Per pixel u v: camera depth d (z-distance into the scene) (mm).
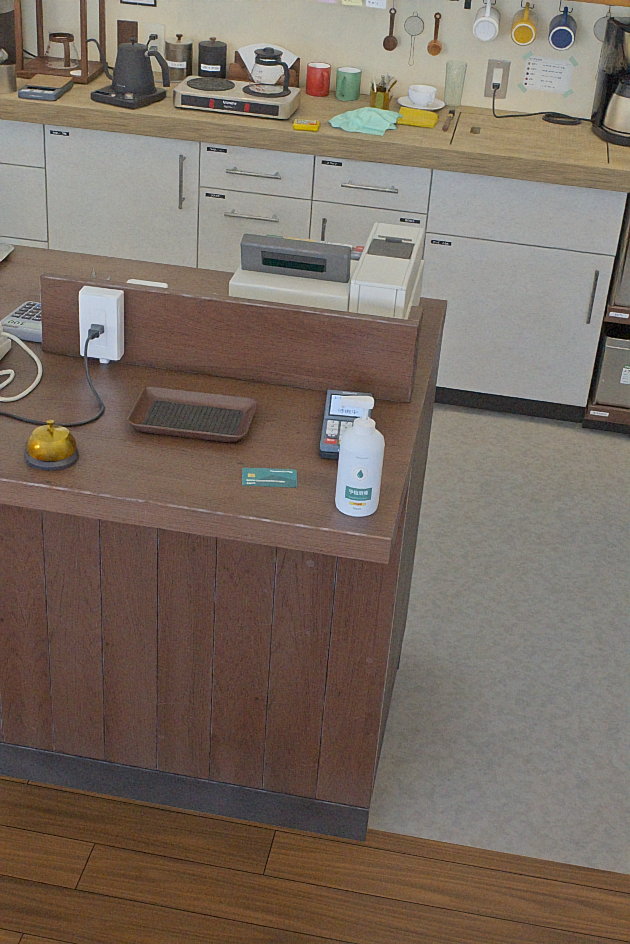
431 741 2881
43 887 2465
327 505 1999
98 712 2575
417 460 2391
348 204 3931
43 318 2351
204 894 2475
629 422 4089
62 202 4088
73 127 3939
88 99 3977
